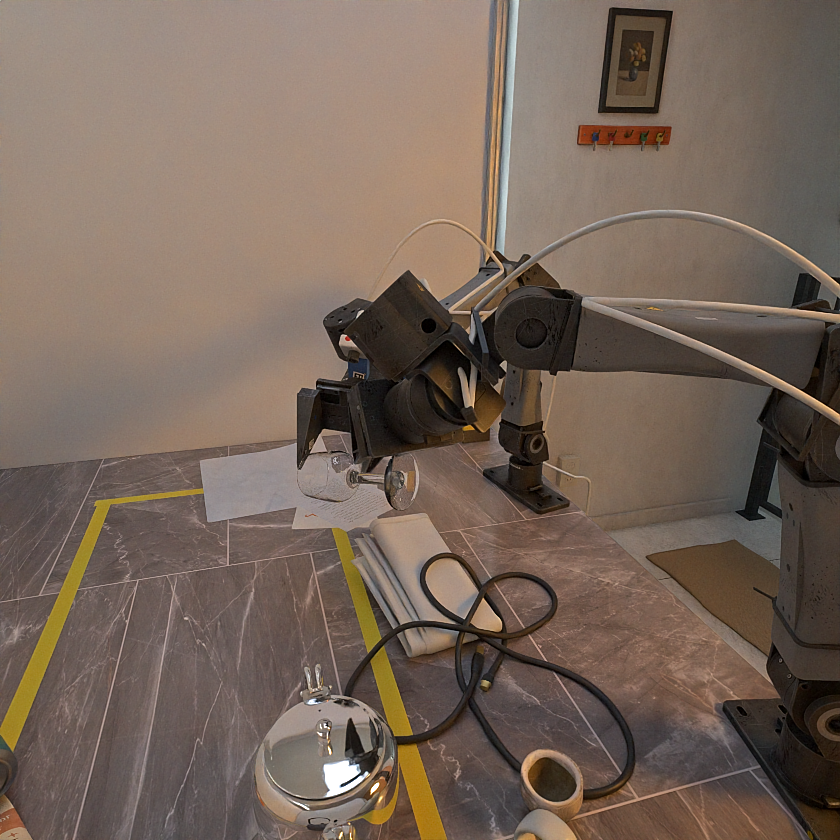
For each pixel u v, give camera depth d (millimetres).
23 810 591
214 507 1126
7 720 687
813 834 564
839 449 456
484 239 1383
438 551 894
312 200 1260
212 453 1354
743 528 2515
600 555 985
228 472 1263
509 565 957
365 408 567
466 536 1035
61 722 683
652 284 2153
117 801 597
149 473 1260
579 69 1829
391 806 524
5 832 544
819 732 549
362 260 1330
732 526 2529
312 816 482
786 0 1929
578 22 1783
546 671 750
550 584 912
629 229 2054
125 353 1264
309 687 595
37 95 1082
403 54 1214
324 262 1310
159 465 1296
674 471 2487
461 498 1161
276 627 822
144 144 1147
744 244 2197
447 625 763
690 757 643
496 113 1287
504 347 473
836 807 579
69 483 1218
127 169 1154
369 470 786
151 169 1164
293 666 756
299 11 1143
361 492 1180
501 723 678
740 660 772
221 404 1356
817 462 462
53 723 682
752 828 576
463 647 787
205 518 1090
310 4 1144
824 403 446
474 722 679
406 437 565
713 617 1998
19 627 827
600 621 836
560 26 1773
